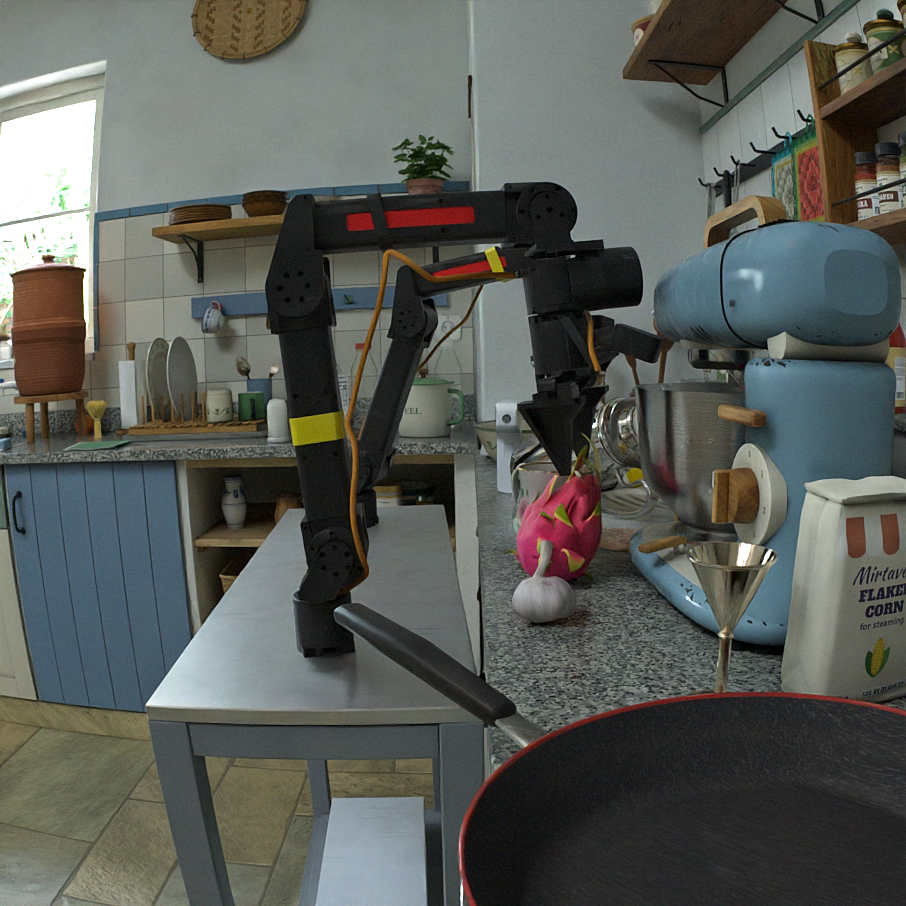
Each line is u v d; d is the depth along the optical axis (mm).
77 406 2425
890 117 826
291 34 2411
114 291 2554
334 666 763
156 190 2505
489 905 262
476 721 673
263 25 2397
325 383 753
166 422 2355
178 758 667
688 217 1768
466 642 824
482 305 1816
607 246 1785
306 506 771
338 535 771
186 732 663
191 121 2465
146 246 2528
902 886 262
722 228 766
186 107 2457
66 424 2616
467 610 2116
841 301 511
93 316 2564
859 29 869
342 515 773
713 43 1366
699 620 616
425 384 2072
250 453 2018
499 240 762
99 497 2079
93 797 1842
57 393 2328
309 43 2415
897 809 322
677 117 1730
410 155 2332
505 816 324
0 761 1957
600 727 384
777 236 529
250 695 690
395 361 1314
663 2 1221
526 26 1706
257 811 1854
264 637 842
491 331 1823
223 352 2577
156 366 2349
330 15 2397
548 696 532
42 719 2210
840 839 312
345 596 799
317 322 747
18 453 2038
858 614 444
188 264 2535
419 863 1283
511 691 543
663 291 768
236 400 2600
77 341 2360
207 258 2531
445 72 2423
